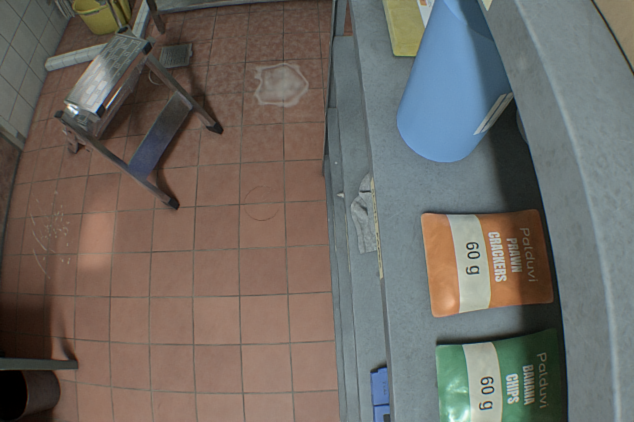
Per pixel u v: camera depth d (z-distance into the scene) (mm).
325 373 1533
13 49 1576
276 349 1554
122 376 1476
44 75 1919
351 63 963
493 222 444
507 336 431
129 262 1631
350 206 845
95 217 1685
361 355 753
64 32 2062
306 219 1726
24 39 1655
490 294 418
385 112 515
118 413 1423
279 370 1529
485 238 434
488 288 418
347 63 963
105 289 1587
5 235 1627
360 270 805
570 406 108
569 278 115
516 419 375
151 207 1713
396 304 439
